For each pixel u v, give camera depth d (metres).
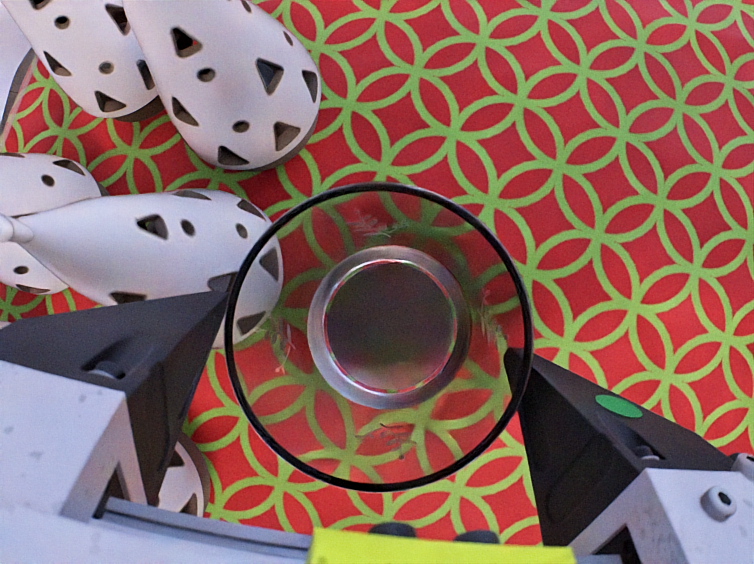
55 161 0.180
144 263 0.117
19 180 0.156
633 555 0.068
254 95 0.154
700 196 0.191
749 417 0.182
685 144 0.194
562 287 0.194
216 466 0.201
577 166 0.197
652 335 0.189
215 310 0.112
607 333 0.191
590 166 0.197
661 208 0.193
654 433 0.089
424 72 0.206
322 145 0.207
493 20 0.205
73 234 0.098
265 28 0.148
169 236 0.125
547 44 0.202
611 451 0.082
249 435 0.201
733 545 0.059
